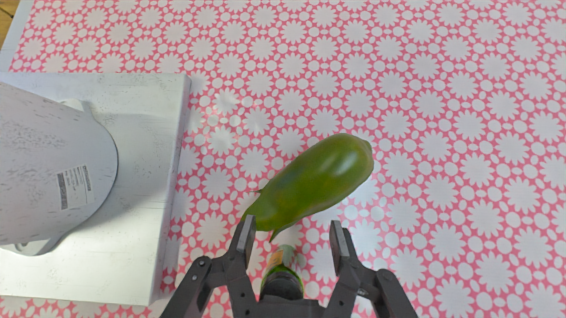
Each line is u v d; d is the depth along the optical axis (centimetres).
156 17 31.7
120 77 27.6
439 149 25.1
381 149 25.4
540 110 25.5
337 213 24.0
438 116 26.0
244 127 27.0
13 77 28.5
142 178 24.4
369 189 24.4
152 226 23.1
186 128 27.3
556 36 27.6
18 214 18.2
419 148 25.2
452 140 25.2
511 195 23.5
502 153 24.6
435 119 25.9
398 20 29.4
